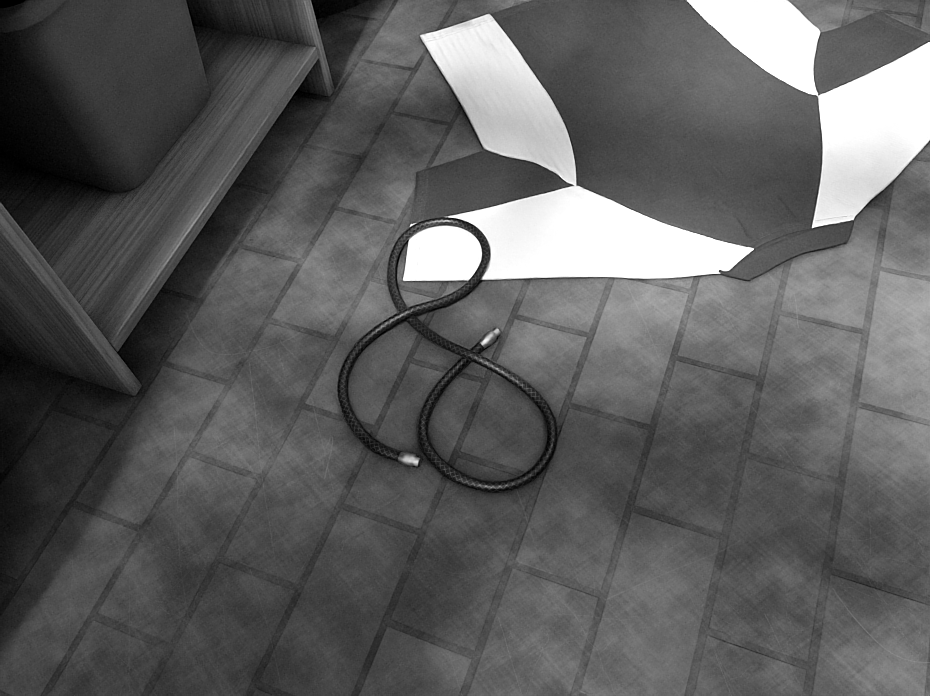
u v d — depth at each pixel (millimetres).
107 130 1048
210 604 918
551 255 1124
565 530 923
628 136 1227
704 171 1173
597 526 922
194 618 912
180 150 1174
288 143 1299
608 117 1253
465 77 1333
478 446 988
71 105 994
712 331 1041
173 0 1081
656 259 1103
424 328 1070
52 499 1007
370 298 1121
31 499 1010
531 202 1178
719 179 1163
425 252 1148
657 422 982
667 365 1022
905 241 1085
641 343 1042
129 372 1050
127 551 961
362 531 946
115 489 1005
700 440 965
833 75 1253
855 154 1164
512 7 1417
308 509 967
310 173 1259
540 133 1249
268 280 1156
